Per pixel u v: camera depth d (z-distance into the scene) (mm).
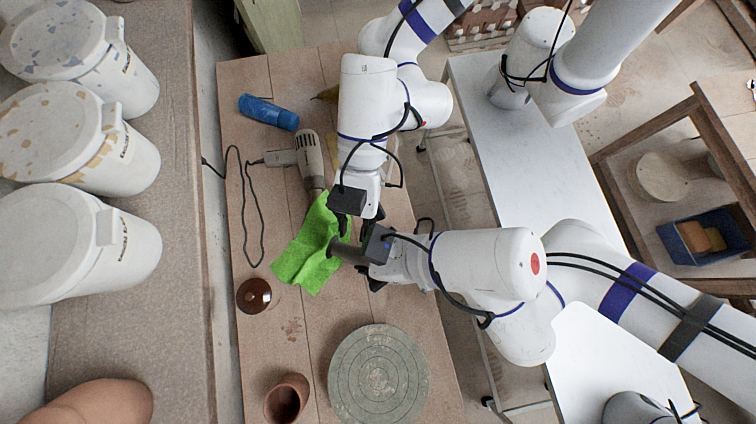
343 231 649
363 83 467
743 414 1533
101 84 385
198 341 373
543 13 847
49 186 305
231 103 999
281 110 919
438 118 597
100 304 384
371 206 588
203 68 998
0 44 355
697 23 2268
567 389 828
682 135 1992
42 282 278
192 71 498
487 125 1063
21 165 312
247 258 847
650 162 1629
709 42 2218
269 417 658
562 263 433
